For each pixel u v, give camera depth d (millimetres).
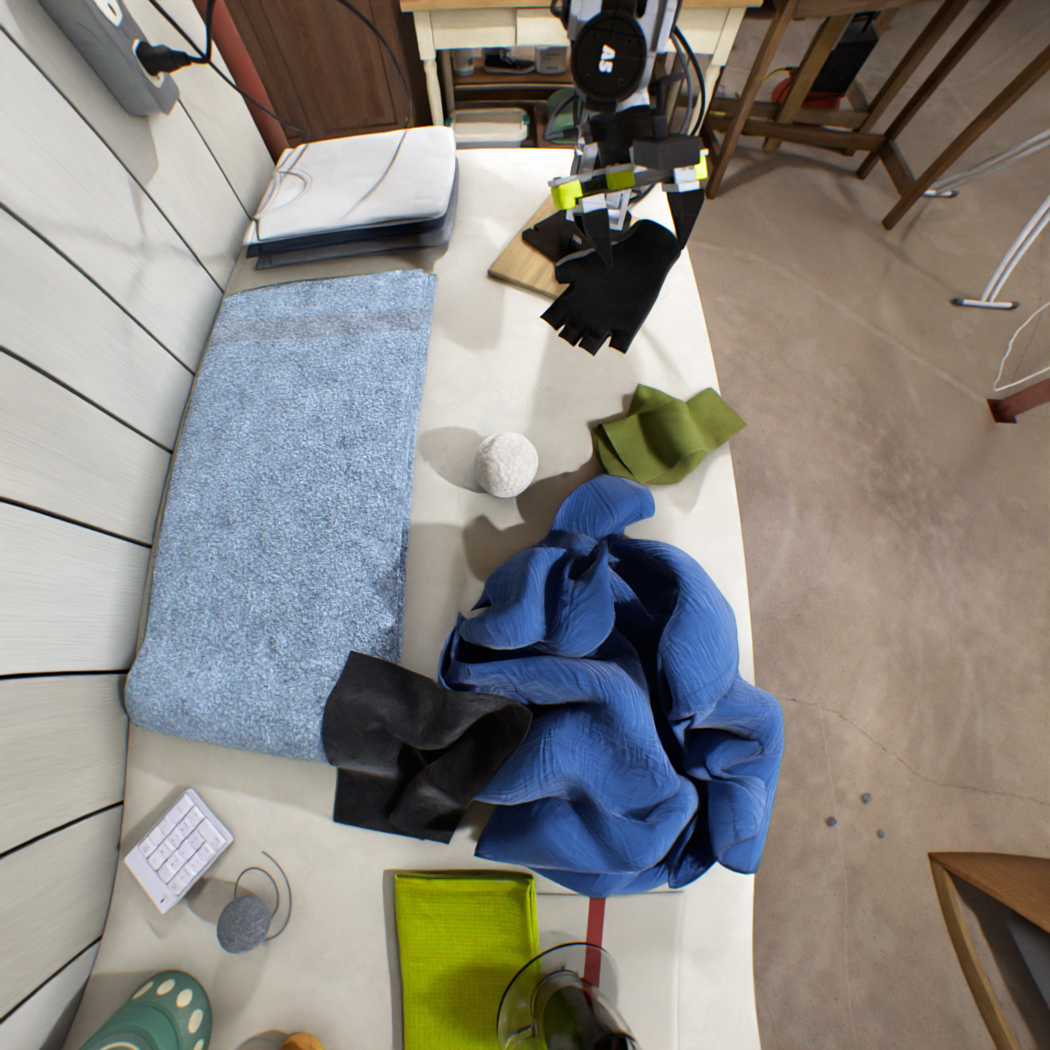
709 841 383
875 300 1654
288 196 612
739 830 340
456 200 647
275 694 426
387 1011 361
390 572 472
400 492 497
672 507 508
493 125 1709
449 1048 341
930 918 1018
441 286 608
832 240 1760
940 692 1197
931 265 1729
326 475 507
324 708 408
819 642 1268
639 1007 355
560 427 540
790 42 2339
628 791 358
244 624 461
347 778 432
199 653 450
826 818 1114
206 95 506
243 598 470
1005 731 1151
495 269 603
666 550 429
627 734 354
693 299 594
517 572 385
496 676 375
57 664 362
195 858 389
